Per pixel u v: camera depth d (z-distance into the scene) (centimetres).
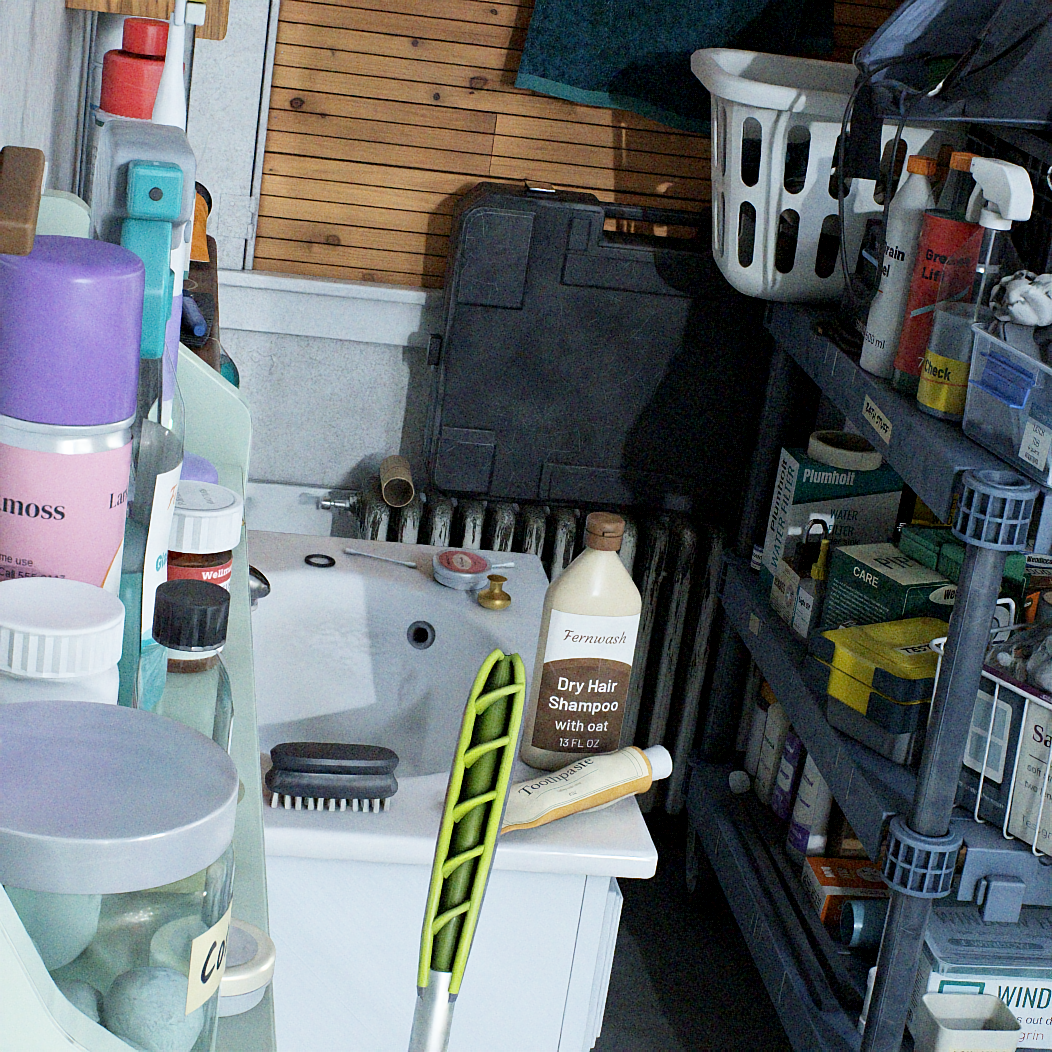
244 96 319.7
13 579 70.0
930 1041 255.0
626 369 326.5
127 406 73.5
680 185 333.9
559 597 179.8
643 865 172.7
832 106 279.8
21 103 123.8
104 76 161.7
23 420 72.0
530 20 316.4
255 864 78.3
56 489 72.7
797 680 281.3
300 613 218.9
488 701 131.5
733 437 331.9
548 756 183.6
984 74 257.4
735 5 319.2
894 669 255.7
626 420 329.0
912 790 252.9
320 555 223.7
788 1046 301.4
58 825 56.4
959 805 251.3
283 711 214.6
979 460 237.6
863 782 253.6
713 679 327.9
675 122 323.0
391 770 172.5
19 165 54.9
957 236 253.0
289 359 334.9
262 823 81.4
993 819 245.5
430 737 211.7
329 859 170.6
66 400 71.8
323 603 219.8
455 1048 177.4
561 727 182.7
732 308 325.5
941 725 238.2
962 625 234.7
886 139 284.8
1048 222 252.3
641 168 332.3
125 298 71.9
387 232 330.7
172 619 73.0
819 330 281.2
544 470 329.3
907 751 257.9
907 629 268.2
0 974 52.4
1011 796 241.6
